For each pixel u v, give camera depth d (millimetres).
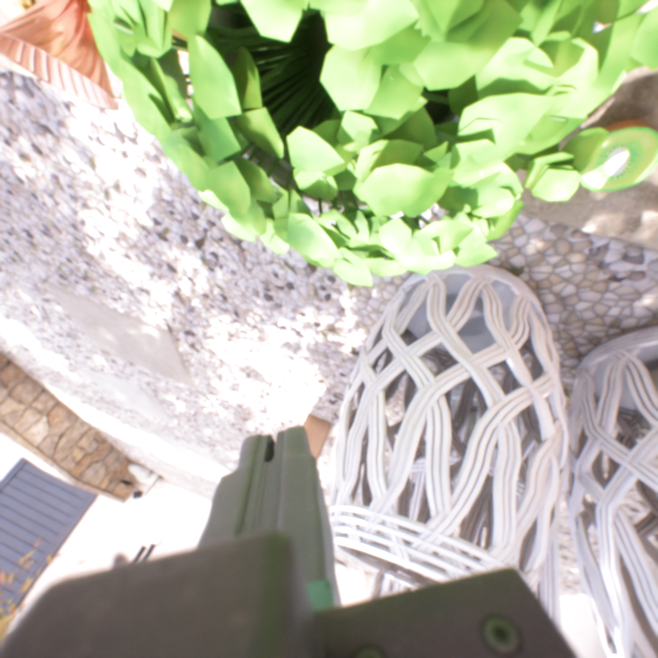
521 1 128
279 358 929
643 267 404
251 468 107
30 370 2322
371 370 400
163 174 570
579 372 518
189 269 764
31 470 4454
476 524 443
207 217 615
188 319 955
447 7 121
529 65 143
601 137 211
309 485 94
